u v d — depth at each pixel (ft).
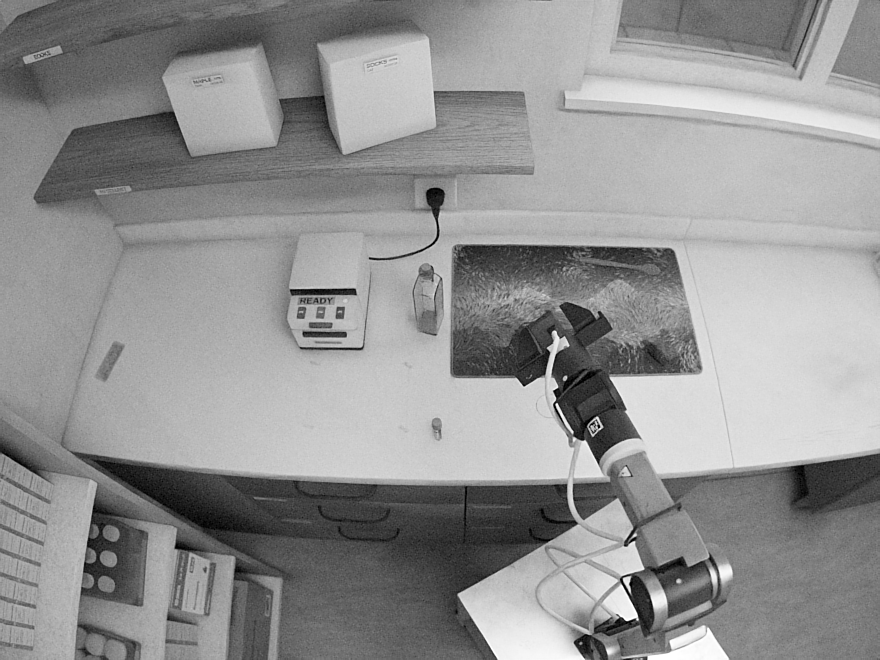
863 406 3.312
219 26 2.700
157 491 4.217
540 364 2.638
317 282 3.418
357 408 3.455
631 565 2.911
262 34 2.773
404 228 4.099
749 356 3.570
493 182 3.770
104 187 2.837
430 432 3.365
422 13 2.703
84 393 3.510
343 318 3.355
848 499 4.841
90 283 3.761
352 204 3.963
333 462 3.271
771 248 4.074
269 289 3.944
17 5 2.312
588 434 2.101
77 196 2.879
